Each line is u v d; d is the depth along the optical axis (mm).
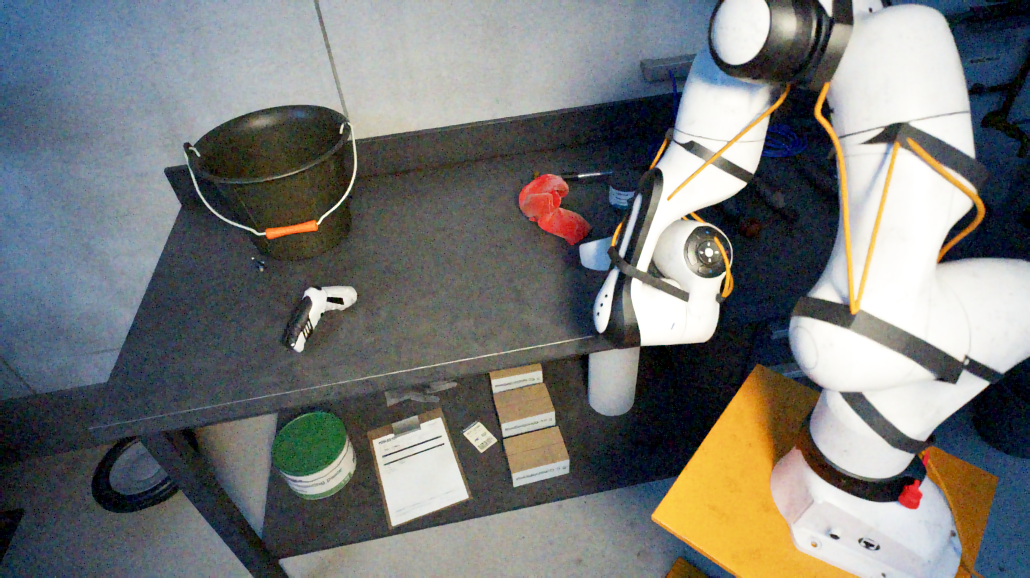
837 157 592
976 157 1936
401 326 1123
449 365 1052
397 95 1458
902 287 531
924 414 614
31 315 1673
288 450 1604
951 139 523
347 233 1350
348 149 1483
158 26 1268
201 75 1347
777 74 586
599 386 1706
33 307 1657
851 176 570
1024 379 1861
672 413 1767
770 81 603
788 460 795
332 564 1700
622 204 1342
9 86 1291
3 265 1559
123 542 1793
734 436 888
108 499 1781
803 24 553
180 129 1416
